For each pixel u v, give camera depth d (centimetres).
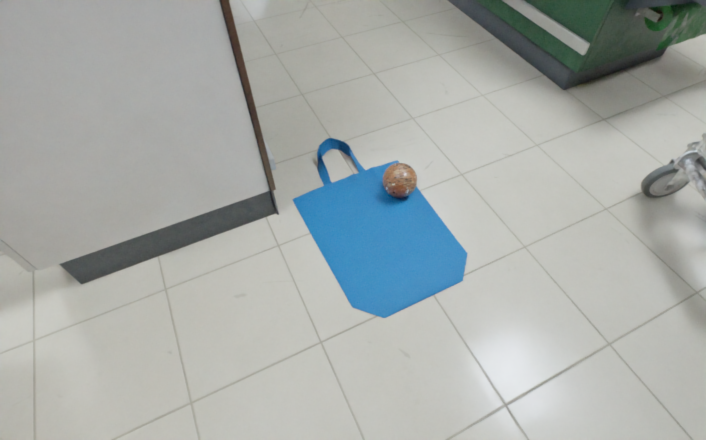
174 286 103.8
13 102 68.0
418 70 160.9
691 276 105.7
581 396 88.1
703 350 94.1
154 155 86.8
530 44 159.7
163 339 95.5
